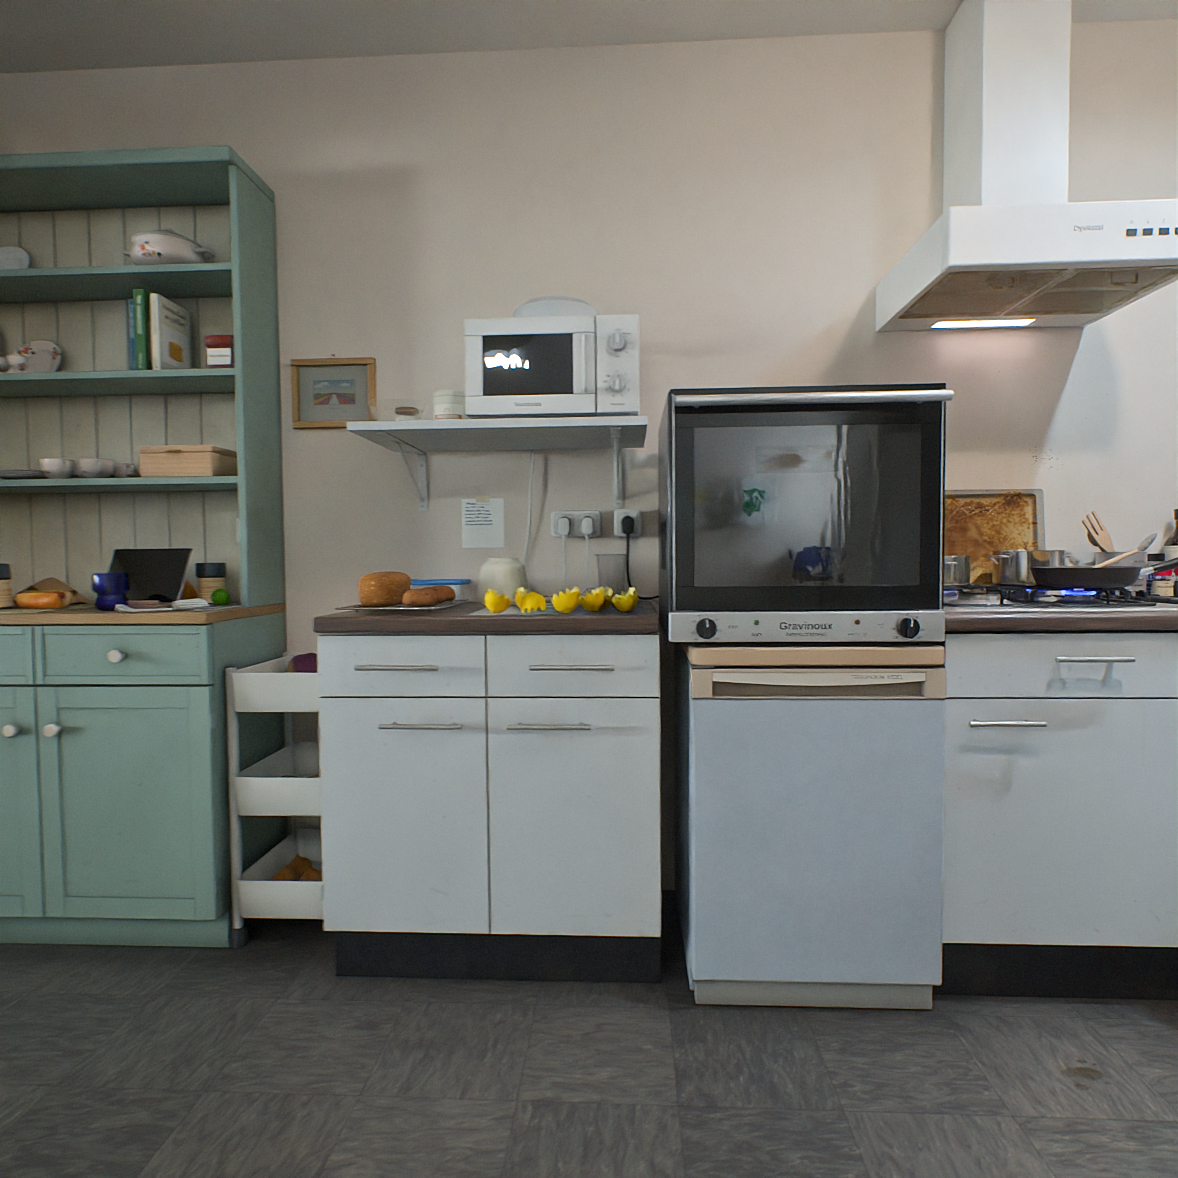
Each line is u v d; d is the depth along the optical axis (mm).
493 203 2248
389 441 2064
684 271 2226
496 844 1735
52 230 2306
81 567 2347
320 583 2328
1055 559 1977
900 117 2173
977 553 2198
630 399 1863
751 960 1667
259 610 2163
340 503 2313
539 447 2198
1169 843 1649
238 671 1988
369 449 2301
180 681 1905
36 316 2320
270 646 2229
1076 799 1656
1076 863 1662
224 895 1965
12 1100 1427
